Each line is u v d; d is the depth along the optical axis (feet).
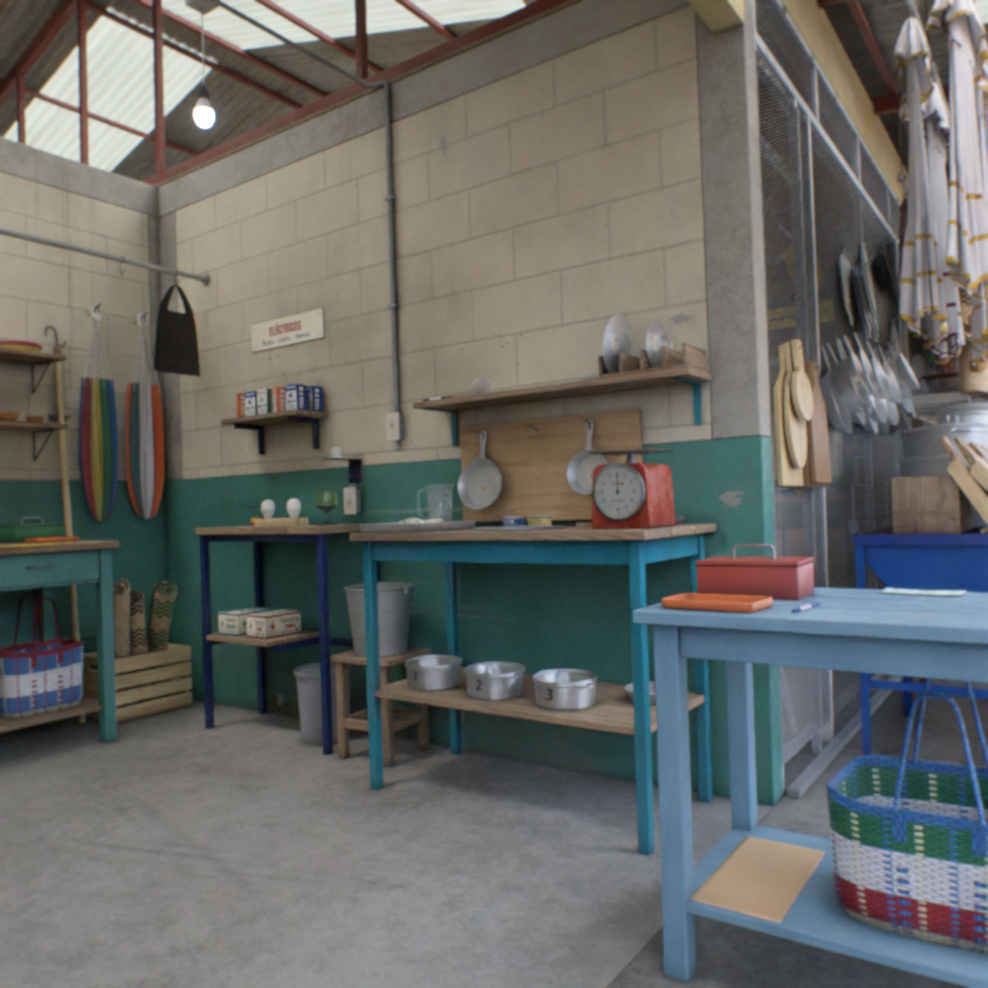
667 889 5.323
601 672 9.352
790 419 8.618
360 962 5.617
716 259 8.525
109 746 11.133
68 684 11.181
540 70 9.761
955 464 8.544
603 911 6.219
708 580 5.901
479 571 10.351
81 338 13.196
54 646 11.599
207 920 6.261
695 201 8.652
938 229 10.191
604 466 7.805
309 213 12.127
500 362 10.136
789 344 8.816
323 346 11.972
